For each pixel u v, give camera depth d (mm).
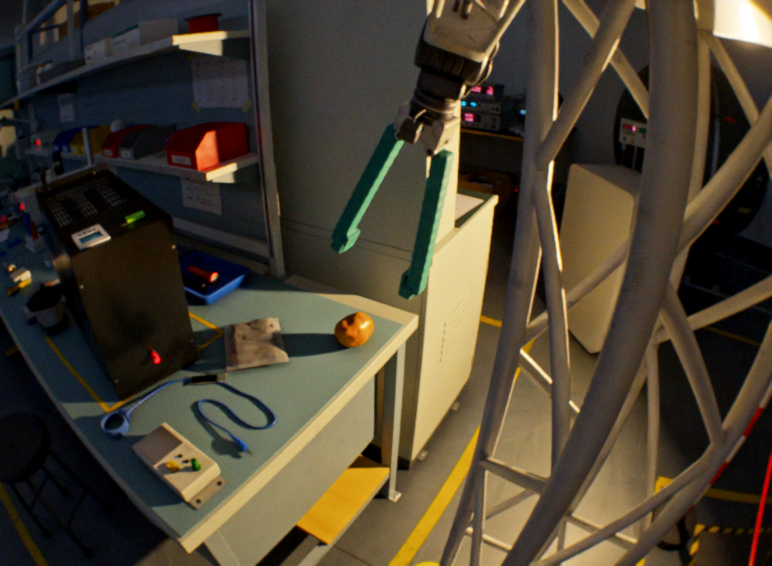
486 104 3239
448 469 1501
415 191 1021
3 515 1083
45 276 1289
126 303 727
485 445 213
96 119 1595
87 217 726
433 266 1105
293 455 737
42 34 3369
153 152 1231
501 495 1365
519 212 161
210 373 885
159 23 948
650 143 68
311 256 1312
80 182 879
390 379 1129
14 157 3732
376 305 1110
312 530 1103
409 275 757
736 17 67
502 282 2695
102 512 1255
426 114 576
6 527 1034
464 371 1734
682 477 118
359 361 917
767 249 2831
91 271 647
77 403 775
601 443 98
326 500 1201
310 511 1164
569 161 4028
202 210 1362
